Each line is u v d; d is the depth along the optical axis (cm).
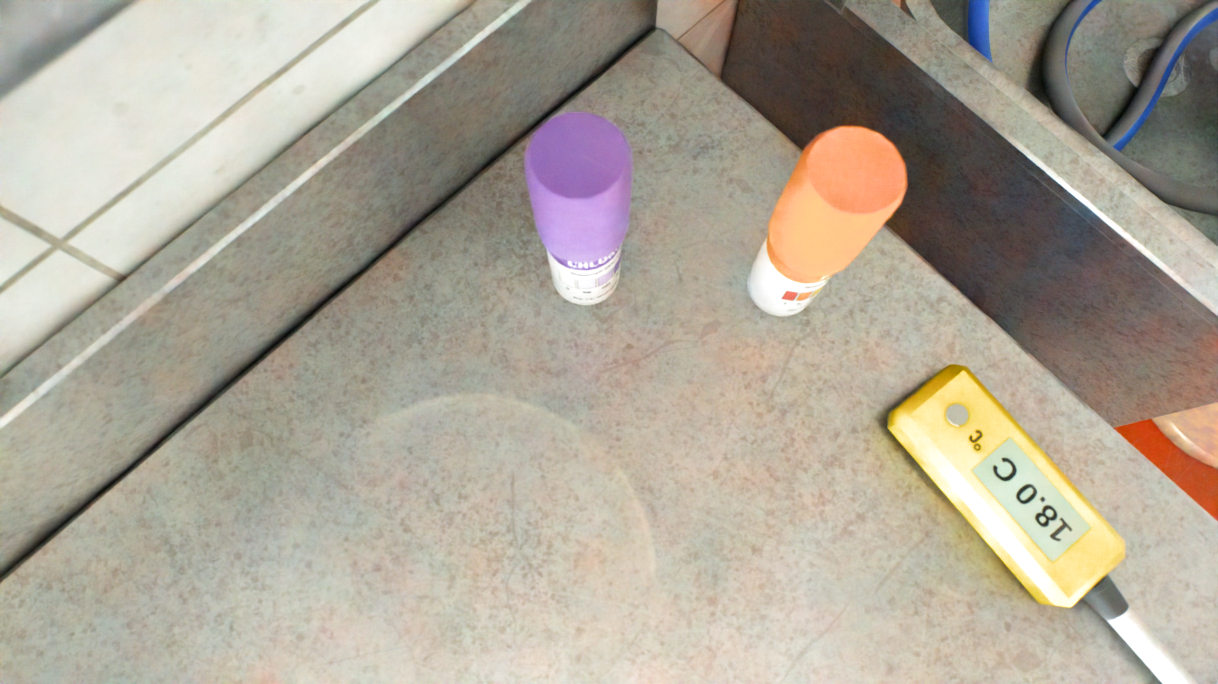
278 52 27.6
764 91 58.4
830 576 35.4
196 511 36.3
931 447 34.7
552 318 38.5
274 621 35.1
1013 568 34.5
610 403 37.5
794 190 28.0
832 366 37.8
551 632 34.9
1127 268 43.3
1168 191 50.8
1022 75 58.4
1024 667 34.3
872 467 36.6
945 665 34.4
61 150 24.1
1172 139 57.0
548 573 35.5
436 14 32.3
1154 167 56.5
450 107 34.4
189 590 35.4
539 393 37.6
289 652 34.7
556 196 26.9
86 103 23.6
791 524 36.0
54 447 31.7
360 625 35.0
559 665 34.5
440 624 35.0
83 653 34.8
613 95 41.6
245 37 26.1
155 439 37.0
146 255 30.4
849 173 27.0
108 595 35.4
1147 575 35.3
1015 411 37.2
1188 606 34.9
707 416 37.3
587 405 37.4
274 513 36.3
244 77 27.3
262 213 30.4
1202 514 35.9
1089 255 44.8
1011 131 43.1
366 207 35.5
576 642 34.8
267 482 36.6
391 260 39.3
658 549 35.8
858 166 27.0
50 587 35.5
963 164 47.6
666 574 35.5
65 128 23.7
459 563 35.7
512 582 35.4
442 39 32.2
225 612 35.2
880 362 37.8
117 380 31.4
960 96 43.7
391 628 35.0
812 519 36.0
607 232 29.8
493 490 36.5
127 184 27.0
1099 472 36.4
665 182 40.3
